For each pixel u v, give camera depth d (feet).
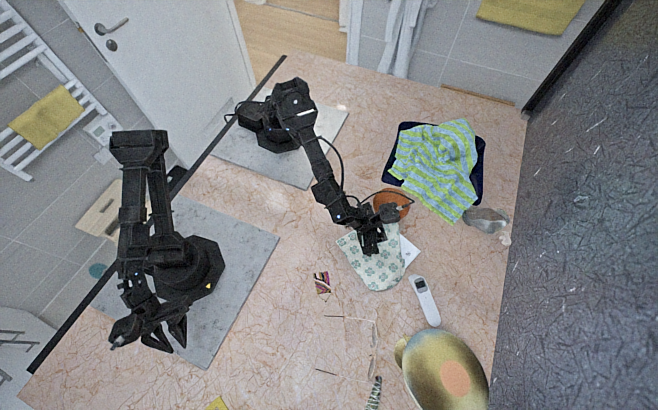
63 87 4.243
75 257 5.768
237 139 3.618
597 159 2.084
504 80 5.141
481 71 5.186
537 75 4.844
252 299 2.717
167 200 2.374
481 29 4.652
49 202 4.961
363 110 3.897
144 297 1.937
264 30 9.995
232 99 7.664
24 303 5.202
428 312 2.552
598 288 1.649
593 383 1.460
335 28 9.987
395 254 2.752
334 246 2.960
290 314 2.647
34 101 4.268
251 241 2.949
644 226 1.509
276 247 2.965
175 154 7.176
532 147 3.284
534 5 3.856
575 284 1.837
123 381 2.410
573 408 1.519
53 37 4.195
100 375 2.434
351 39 5.730
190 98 6.262
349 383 2.378
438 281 2.771
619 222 1.678
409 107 3.911
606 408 1.348
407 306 2.665
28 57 3.777
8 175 4.311
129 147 2.203
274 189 3.307
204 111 6.803
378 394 2.281
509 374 2.152
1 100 3.940
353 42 5.764
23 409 2.792
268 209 3.182
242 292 2.702
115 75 4.739
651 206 1.513
